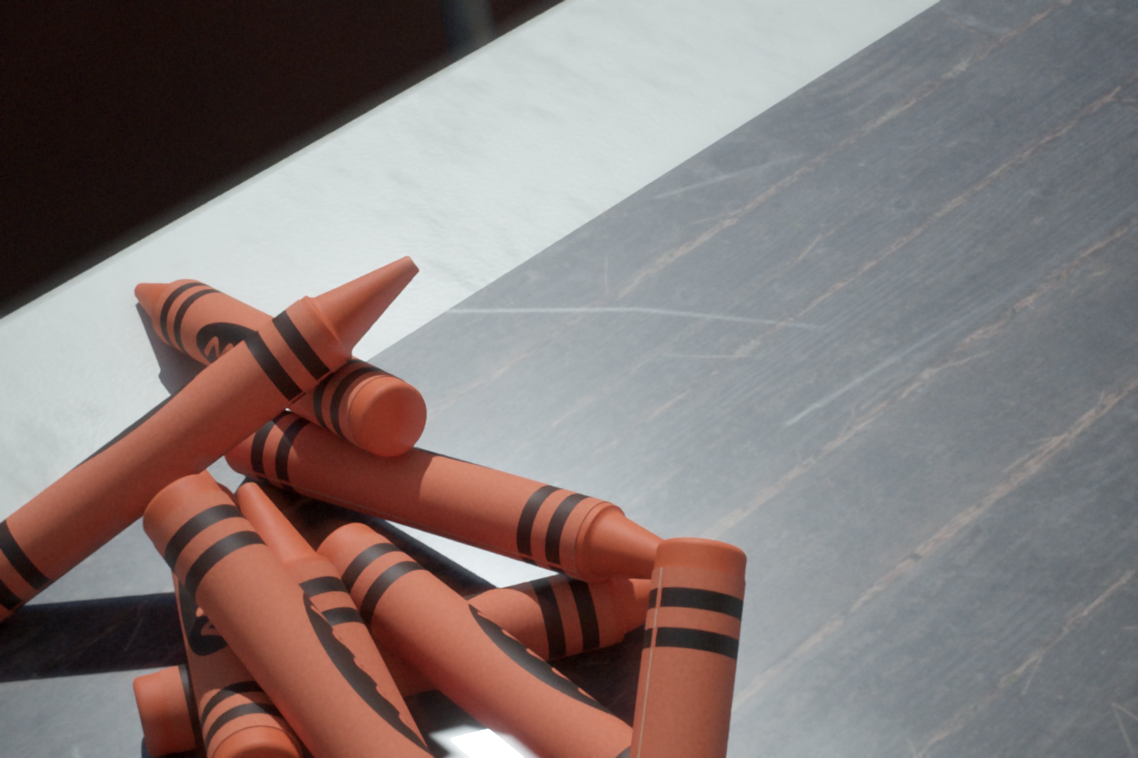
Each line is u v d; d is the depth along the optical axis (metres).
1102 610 0.440
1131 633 0.435
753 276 0.512
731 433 0.477
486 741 0.423
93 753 0.425
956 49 0.568
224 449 0.441
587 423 0.481
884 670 0.431
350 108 1.330
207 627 0.405
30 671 0.439
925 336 0.496
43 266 1.237
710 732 0.366
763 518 0.460
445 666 0.403
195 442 0.437
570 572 0.425
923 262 0.513
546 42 0.582
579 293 0.510
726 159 0.541
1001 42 0.570
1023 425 0.475
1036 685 0.427
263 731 0.379
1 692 0.436
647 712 0.368
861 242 0.518
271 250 0.529
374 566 0.415
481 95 0.568
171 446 0.437
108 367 0.503
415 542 0.459
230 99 1.268
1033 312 0.500
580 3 0.594
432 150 0.553
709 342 0.497
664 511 0.462
